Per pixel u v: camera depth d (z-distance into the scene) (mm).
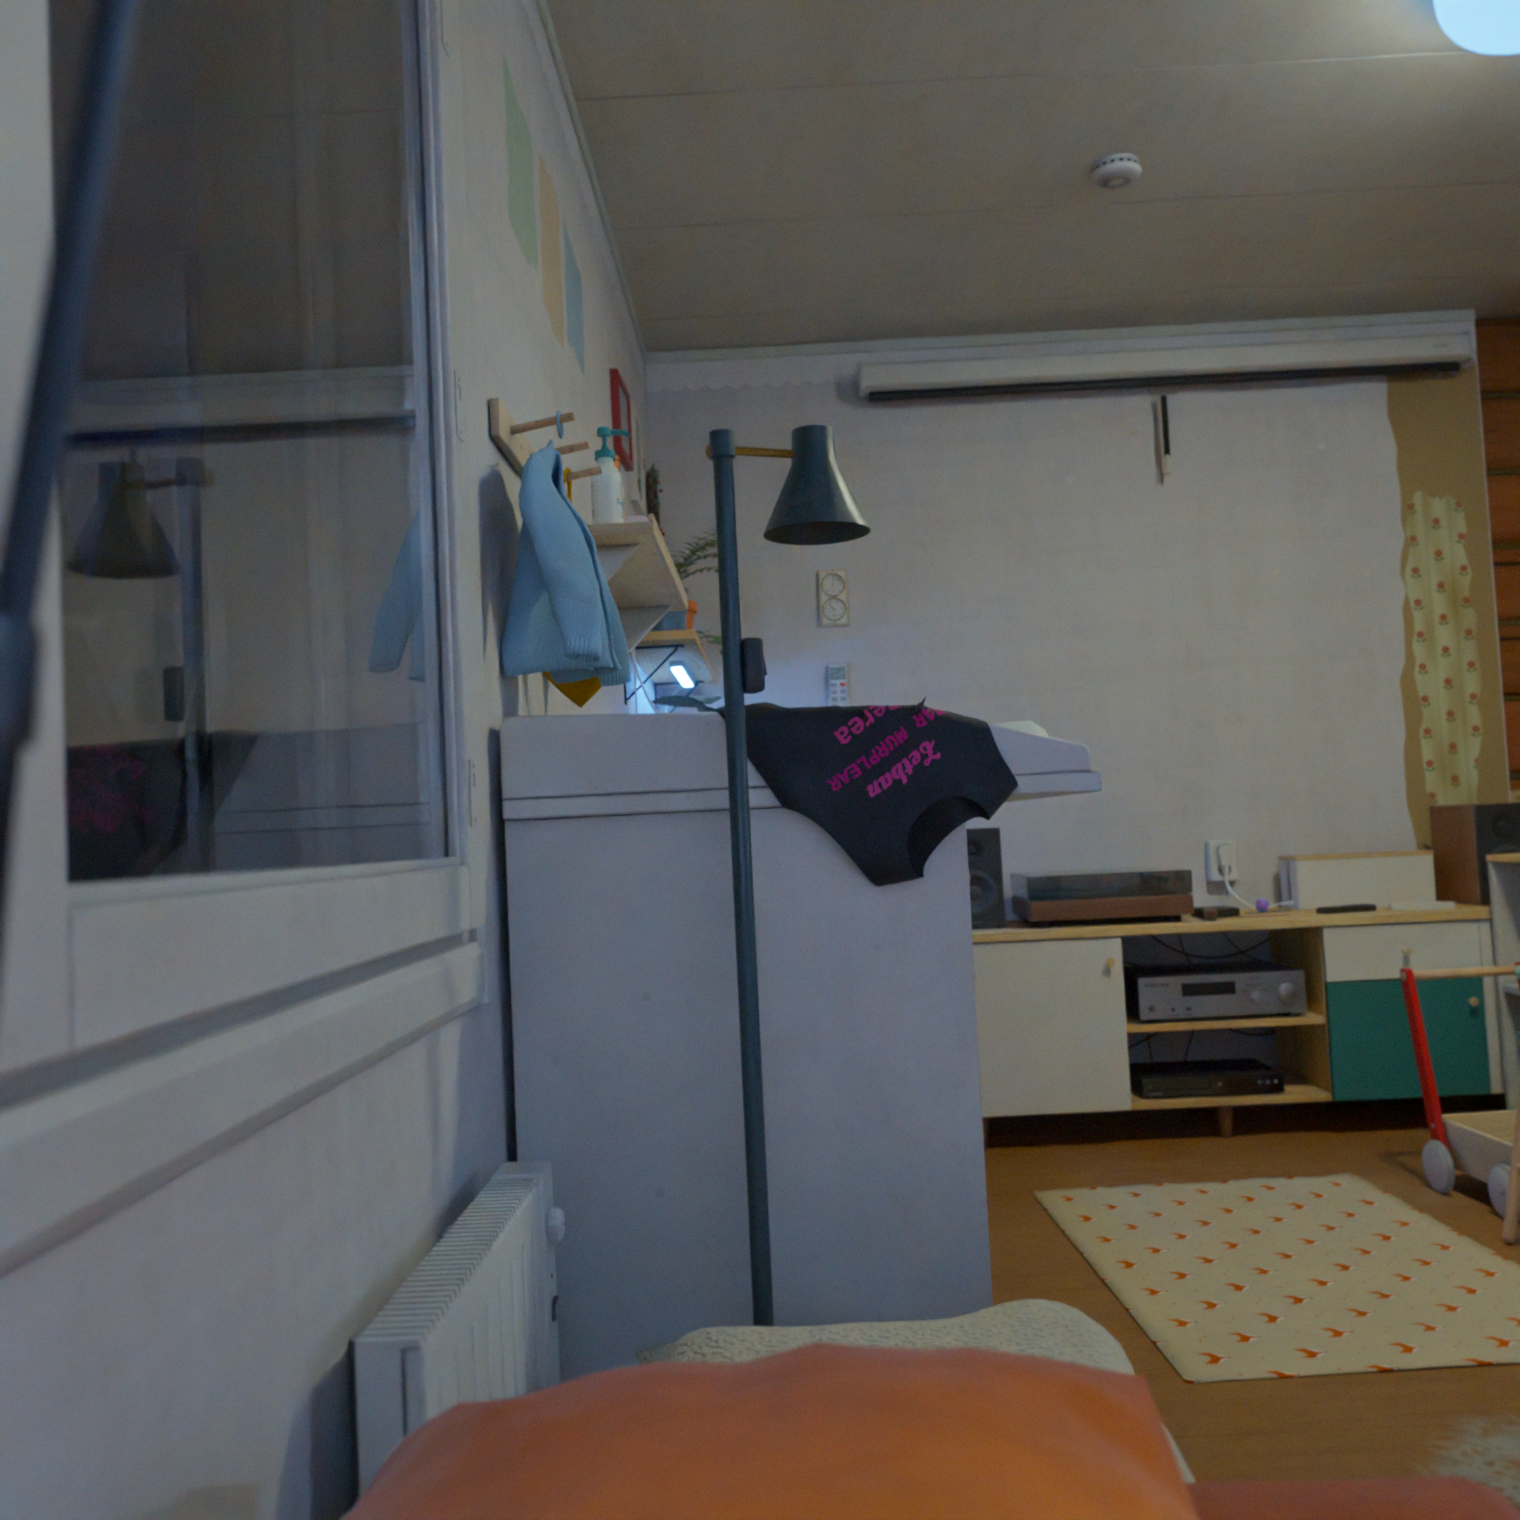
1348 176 3055
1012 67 2546
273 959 838
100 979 627
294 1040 888
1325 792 3863
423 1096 1242
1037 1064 3405
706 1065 1576
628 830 1591
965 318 3805
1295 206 3195
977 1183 1564
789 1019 1577
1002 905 3538
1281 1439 1788
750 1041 1432
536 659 1691
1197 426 3921
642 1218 1568
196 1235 764
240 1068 799
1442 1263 2429
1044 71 2565
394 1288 1126
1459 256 3537
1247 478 3911
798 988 1578
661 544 2253
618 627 1869
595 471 2003
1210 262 3498
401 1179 1161
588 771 1583
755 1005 1436
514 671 1676
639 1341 1561
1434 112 2788
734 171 2895
